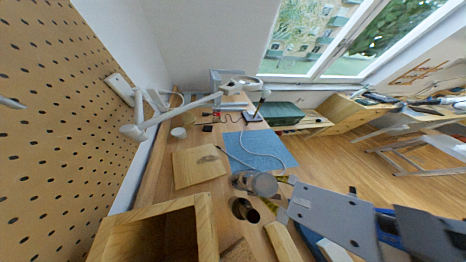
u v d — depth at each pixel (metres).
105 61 0.251
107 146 0.228
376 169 1.402
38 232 0.128
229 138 0.569
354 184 1.231
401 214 0.080
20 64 0.132
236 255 0.260
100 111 0.223
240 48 0.744
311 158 1.448
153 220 0.242
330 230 0.136
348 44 0.958
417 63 1.138
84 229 0.172
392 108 1.217
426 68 1.166
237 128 0.633
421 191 1.233
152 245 0.222
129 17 0.412
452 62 1.212
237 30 0.655
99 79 0.231
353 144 1.712
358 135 1.889
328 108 1.420
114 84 0.254
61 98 0.165
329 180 1.242
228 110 0.742
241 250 0.267
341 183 1.227
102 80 0.237
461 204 1.162
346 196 0.154
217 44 0.702
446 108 1.417
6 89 0.120
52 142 0.150
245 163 0.469
